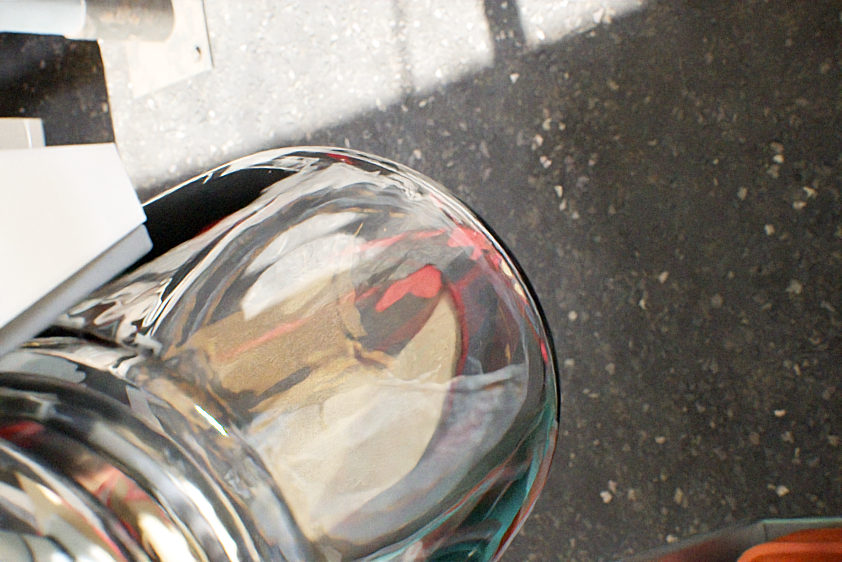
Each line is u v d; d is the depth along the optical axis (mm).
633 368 1293
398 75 1465
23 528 80
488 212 1396
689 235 1243
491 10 1375
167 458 96
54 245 87
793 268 1179
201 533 95
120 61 1786
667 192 1255
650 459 1289
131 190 98
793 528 1059
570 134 1322
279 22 1582
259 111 1616
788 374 1189
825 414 1170
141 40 1691
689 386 1255
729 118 1209
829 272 1158
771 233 1190
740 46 1197
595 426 1327
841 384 1158
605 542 1330
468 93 1403
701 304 1240
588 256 1318
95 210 93
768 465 1208
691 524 1265
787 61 1169
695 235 1239
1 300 80
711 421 1242
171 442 97
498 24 1371
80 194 92
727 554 1039
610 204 1297
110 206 95
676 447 1269
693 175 1236
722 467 1239
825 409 1169
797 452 1189
